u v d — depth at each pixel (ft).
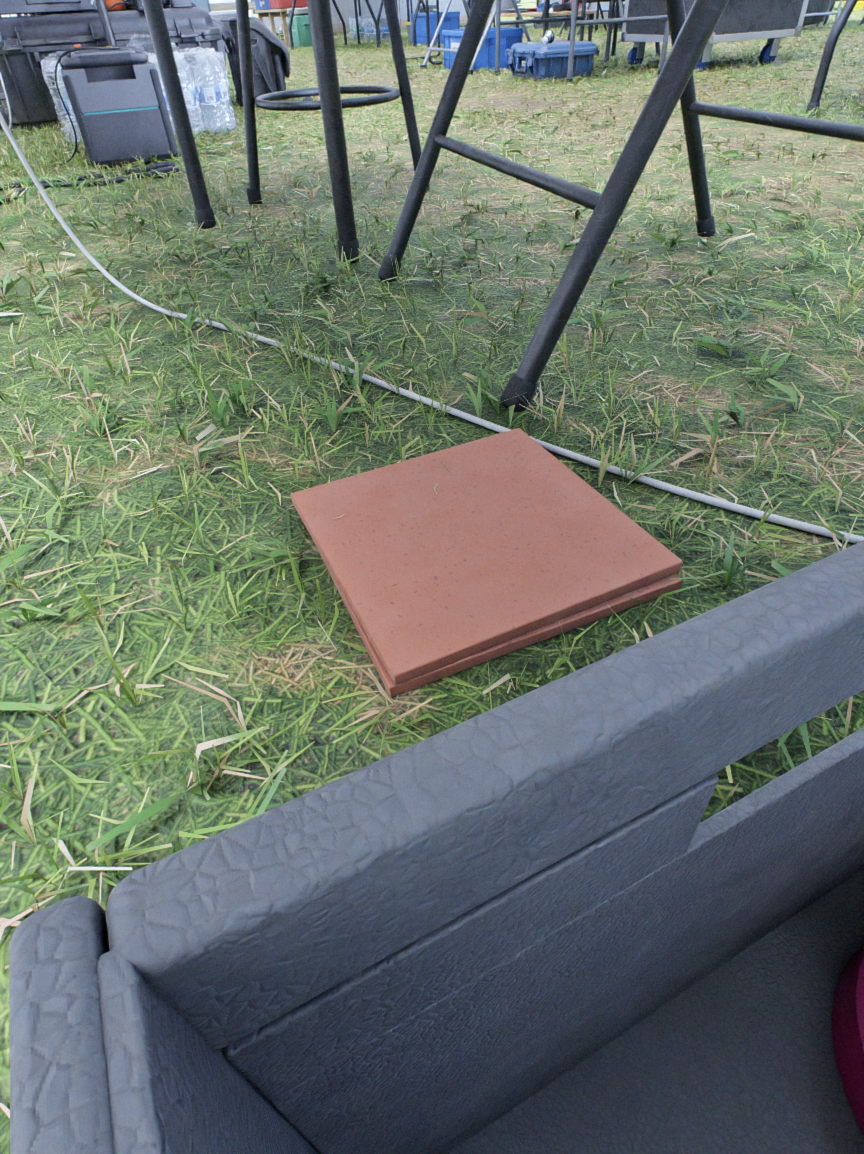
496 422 1.949
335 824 0.244
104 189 4.498
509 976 0.411
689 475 1.696
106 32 6.831
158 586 1.451
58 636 1.345
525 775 0.262
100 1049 0.196
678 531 1.523
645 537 1.417
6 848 1.003
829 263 2.922
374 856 0.242
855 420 1.873
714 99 7.338
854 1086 0.702
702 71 9.781
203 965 0.228
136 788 1.073
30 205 4.548
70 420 2.072
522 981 0.432
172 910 0.223
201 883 0.229
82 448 1.933
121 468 1.838
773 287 2.720
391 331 2.525
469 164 4.799
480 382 1.998
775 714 0.353
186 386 2.226
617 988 0.596
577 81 9.068
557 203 3.970
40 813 1.046
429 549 1.416
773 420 1.892
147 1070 0.193
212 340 2.531
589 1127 0.709
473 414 1.993
